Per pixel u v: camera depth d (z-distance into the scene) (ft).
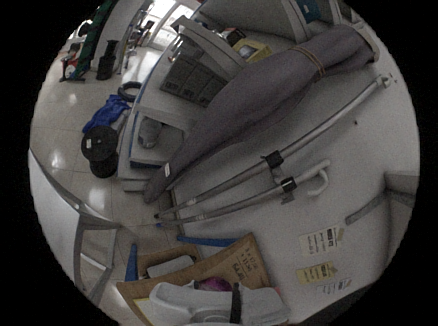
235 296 0.259
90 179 1.526
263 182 1.274
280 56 0.585
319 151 0.851
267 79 0.590
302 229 0.853
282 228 1.016
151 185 1.740
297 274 0.676
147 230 2.152
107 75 2.602
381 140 0.293
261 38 1.149
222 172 1.766
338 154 0.701
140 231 1.999
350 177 0.585
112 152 1.732
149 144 1.670
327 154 0.788
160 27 6.388
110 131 1.843
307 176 0.830
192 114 1.379
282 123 1.154
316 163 0.868
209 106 1.022
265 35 1.086
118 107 2.750
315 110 0.871
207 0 0.596
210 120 0.941
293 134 1.060
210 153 1.131
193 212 2.301
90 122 1.811
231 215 1.557
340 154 0.685
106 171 1.904
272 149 1.230
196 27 0.428
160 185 1.630
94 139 1.423
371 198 0.351
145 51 7.076
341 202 0.617
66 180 0.788
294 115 1.050
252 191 1.365
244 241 1.070
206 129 0.991
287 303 0.486
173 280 0.430
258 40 1.195
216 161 1.885
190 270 0.565
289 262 0.823
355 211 0.471
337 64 0.370
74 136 1.274
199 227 2.114
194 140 1.143
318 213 0.773
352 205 0.515
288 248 0.897
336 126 0.712
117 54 2.424
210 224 1.871
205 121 1.011
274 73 0.573
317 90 0.824
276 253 0.978
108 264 0.665
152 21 4.467
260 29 1.039
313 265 0.598
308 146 0.938
